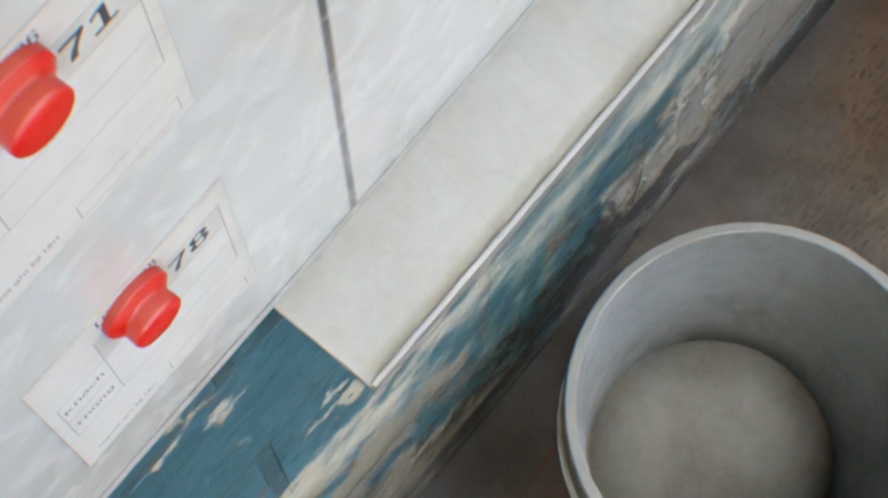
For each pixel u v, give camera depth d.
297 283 0.948
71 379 0.758
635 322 1.814
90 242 0.677
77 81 0.576
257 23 0.670
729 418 1.928
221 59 0.664
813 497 1.911
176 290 0.793
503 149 0.962
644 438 1.924
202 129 0.695
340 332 0.942
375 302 0.945
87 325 0.732
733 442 1.923
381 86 0.845
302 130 0.793
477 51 0.941
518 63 0.973
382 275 0.948
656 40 0.975
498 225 0.953
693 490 1.912
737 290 1.822
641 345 1.895
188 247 0.769
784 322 1.858
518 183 0.958
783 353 1.917
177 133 0.676
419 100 0.912
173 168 0.697
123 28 0.578
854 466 1.857
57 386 0.749
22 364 0.702
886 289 1.684
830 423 1.916
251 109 0.724
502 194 0.957
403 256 0.950
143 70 0.612
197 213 0.750
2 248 0.613
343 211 0.933
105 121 0.614
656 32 0.976
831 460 1.919
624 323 1.786
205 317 0.854
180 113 0.663
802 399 1.932
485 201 0.956
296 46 0.719
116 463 0.897
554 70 0.972
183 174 0.710
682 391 1.934
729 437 1.924
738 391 1.934
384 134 0.901
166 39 0.610
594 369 1.782
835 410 1.895
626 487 1.913
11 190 0.589
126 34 0.582
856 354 1.801
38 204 0.614
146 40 0.598
